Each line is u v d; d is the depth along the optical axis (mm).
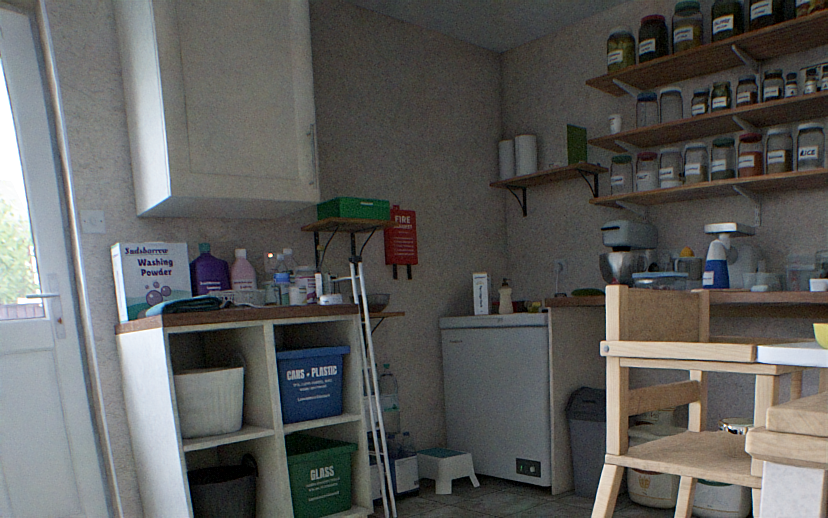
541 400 3063
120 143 2196
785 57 2400
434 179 3262
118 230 2263
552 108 3256
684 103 2757
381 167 3026
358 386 2517
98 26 2060
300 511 2496
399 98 3009
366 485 2635
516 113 3426
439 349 3509
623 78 2706
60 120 2064
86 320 2284
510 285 3775
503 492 3220
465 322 3287
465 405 3437
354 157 2912
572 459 3092
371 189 3015
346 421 2503
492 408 3302
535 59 3243
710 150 2738
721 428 1202
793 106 2245
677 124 2540
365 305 2446
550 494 3152
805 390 2727
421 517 2868
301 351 2341
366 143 2939
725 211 2771
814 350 923
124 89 2154
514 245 3679
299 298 2402
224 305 2122
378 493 3040
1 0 1952
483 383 3305
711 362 1071
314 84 2686
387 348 3269
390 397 3042
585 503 2981
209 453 2703
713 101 2471
